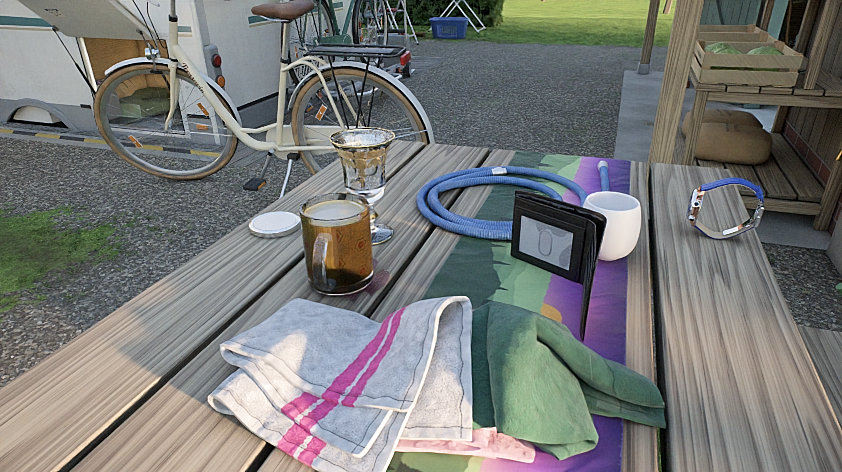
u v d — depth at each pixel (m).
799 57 2.196
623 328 0.580
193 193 2.930
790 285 2.038
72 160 3.443
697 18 2.132
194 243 2.411
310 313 0.565
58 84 3.990
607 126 3.949
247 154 3.506
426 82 5.439
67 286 2.108
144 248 2.377
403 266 0.719
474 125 4.030
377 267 0.703
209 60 3.481
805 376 0.511
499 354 0.439
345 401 0.464
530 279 0.670
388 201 0.893
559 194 0.907
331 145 2.676
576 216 0.631
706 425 0.460
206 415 0.479
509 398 0.420
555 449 0.424
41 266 2.250
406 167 1.037
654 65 6.044
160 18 3.470
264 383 0.481
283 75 2.483
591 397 0.474
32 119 4.288
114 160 3.433
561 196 0.899
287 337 0.525
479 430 0.434
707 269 0.685
